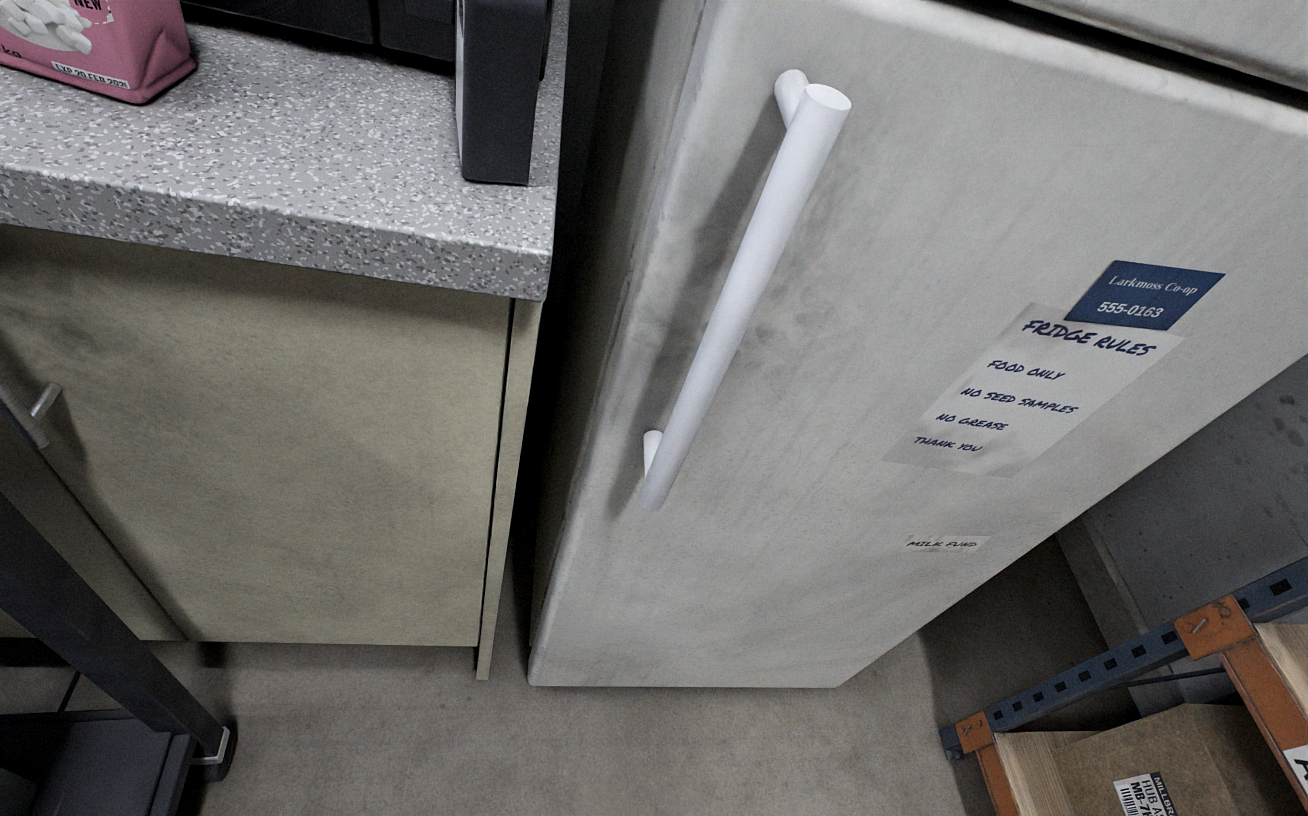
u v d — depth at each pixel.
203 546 0.693
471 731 1.037
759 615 0.891
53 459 0.564
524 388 0.538
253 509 0.646
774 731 1.159
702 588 0.809
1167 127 0.371
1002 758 1.088
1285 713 0.714
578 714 1.093
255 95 0.408
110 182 0.335
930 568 0.812
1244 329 0.509
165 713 0.711
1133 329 0.499
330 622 0.866
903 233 0.415
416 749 1.003
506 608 1.170
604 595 0.804
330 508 0.655
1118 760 1.002
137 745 0.745
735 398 0.529
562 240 1.156
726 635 0.940
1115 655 0.910
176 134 0.368
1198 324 0.501
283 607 0.821
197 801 0.899
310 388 0.519
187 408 0.527
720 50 0.323
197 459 0.579
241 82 0.412
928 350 0.501
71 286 0.429
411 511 0.670
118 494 0.610
